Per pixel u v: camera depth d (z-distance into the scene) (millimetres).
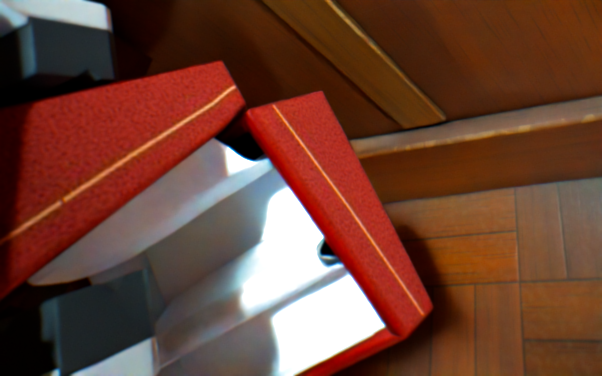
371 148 291
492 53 231
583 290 266
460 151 278
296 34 230
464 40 225
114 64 100
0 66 88
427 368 279
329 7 208
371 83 249
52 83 91
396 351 291
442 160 288
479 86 252
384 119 284
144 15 227
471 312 284
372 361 294
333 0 208
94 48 97
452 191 320
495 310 279
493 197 313
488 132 264
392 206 341
